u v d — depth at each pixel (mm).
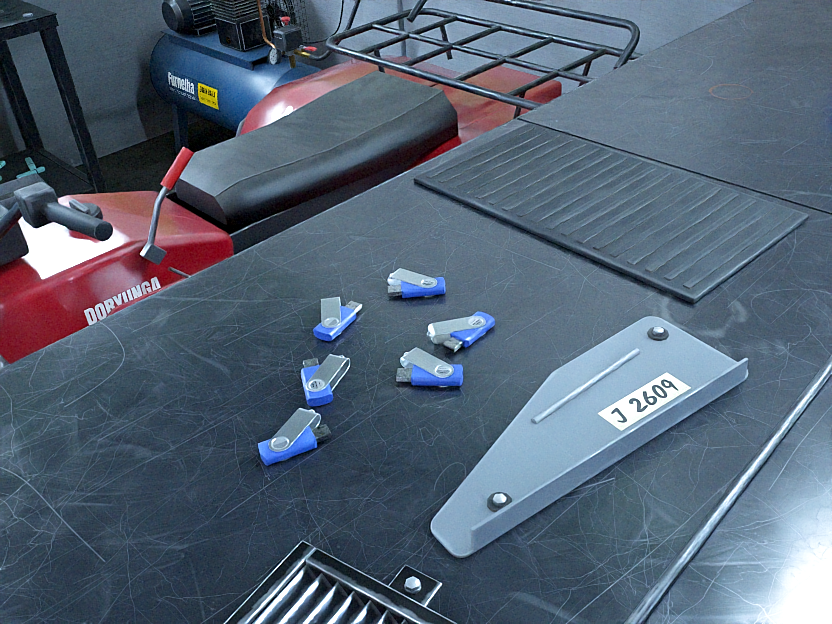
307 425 632
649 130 1040
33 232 1621
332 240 876
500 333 725
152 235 1544
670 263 783
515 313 747
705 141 1003
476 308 757
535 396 651
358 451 620
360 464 609
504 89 2295
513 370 683
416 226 887
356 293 791
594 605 501
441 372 672
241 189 1740
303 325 755
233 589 529
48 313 1489
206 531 569
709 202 871
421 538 550
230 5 3346
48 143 3935
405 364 697
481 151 1007
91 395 696
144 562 551
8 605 532
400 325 745
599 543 537
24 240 1500
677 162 963
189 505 589
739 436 605
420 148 1971
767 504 553
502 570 526
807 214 837
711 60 1219
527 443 610
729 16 1374
